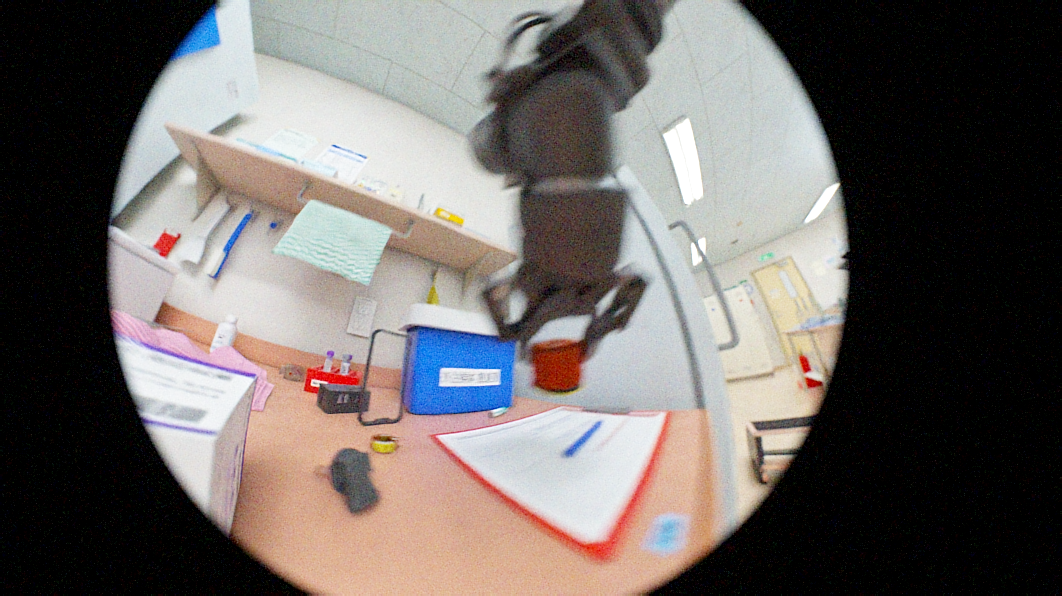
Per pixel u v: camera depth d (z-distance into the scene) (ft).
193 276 0.765
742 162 2.897
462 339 1.214
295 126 1.837
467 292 2.503
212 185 0.950
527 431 0.698
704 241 6.537
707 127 2.643
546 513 0.211
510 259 2.241
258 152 0.904
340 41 2.046
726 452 0.340
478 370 1.178
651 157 3.971
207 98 0.658
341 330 1.499
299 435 0.363
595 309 0.396
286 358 1.071
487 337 1.318
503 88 0.277
